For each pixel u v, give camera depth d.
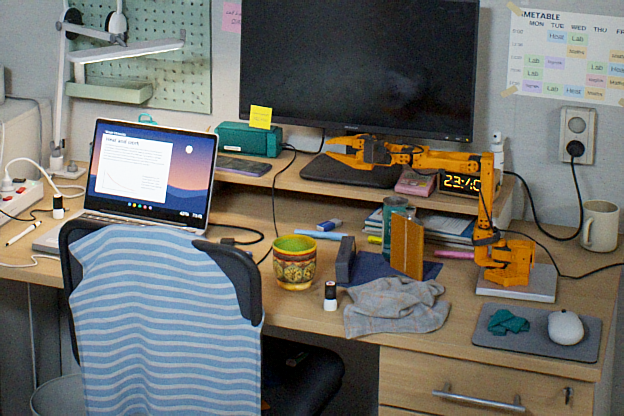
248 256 2.216
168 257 2.266
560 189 2.742
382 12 2.674
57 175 3.041
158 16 2.998
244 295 2.245
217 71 2.989
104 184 2.782
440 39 2.640
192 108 3.015
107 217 2.741
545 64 2.697
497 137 2.673
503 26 2.715
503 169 2.780
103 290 2.310
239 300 2.253
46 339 3.235
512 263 2.429
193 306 2.272
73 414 3.007
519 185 2.774
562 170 2.732
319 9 2.719
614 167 2.689
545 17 2.676
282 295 2.397
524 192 2.773
